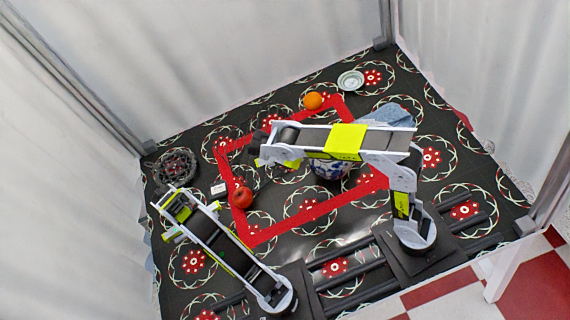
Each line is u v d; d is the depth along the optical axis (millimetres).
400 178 790
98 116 1375
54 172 1045
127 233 1236
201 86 1480
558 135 916
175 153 1523
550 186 924
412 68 1476
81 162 1191
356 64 1559
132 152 1548
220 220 1337
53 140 1098
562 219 1536
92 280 986
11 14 1054
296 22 1417
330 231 1217
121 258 1156
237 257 972
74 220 1044
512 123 1057
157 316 1202
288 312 1054
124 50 1291
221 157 1481
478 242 1071
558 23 764
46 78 1215
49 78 1223
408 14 1388
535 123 963
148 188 1491
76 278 924
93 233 1106
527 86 940
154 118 1528
